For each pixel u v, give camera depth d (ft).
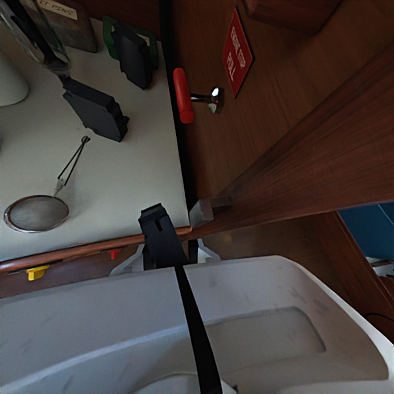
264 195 0.309
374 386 0.173
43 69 1.002
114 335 0.218
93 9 1.249
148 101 1.143
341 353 0.211
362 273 3.749
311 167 0.214
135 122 1.041
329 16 0.222
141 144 0.988
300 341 0.226
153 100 1.161
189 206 1.345
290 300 0.273
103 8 1.248
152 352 0.207
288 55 0.285
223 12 0.502
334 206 0.202
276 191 0.277
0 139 0.797
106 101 0.730
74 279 2.780
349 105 0.175
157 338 0.220
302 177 0.227
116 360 0.202
